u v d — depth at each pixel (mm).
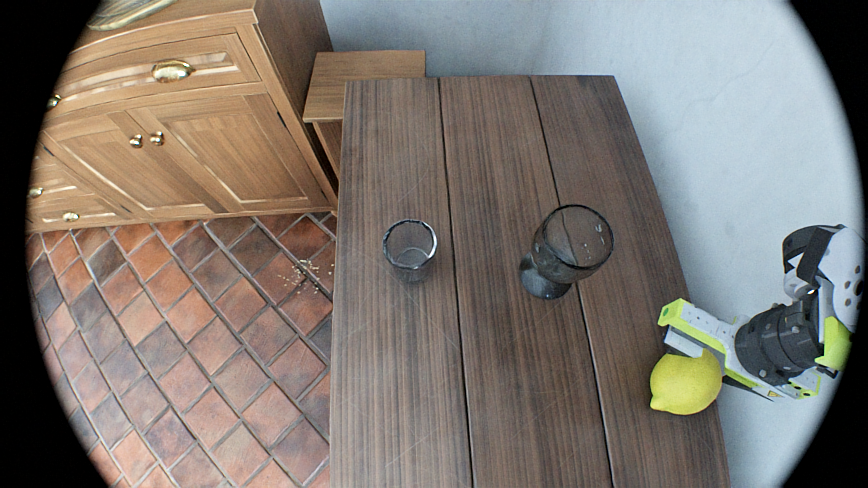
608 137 595
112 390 1128
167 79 672
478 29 1231
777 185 415
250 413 1125
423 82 633
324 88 862
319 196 1216
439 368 448
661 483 396
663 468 403
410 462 405
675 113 608
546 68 1244
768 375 276
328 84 867
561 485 397
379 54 911
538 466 405
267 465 1066
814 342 231
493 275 496
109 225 1271
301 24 903
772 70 398
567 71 1067
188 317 1241
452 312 475
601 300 486
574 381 444
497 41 1283
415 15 1164
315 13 1033
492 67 1395
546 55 1232
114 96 716
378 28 1199
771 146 419
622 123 608
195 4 576
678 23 566
